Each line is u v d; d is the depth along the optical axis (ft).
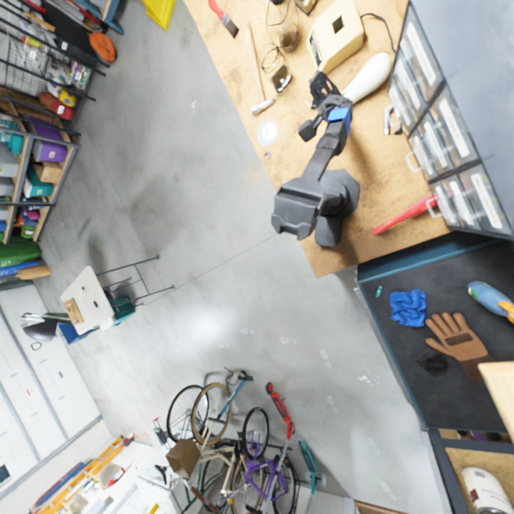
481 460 2.351
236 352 8.290
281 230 1.405
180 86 6.397
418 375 2.399
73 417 18.315
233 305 7.704
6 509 14.300
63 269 14.932
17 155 9.133
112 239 10.634
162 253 8.947
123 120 7.998
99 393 18.365
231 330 8.102
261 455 7.375
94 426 19.265
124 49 7.082
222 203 6.763
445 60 0.928
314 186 1.257
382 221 2.274
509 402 0.746
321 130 2.332
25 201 11.508
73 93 8.446
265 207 6.065
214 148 6.380
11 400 16.034
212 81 5.856
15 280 18.209
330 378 6.493
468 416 2.261
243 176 6.150
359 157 2.225
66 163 10.320
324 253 2.671
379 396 5.867
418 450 5.724
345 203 2.267
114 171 9.094
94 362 16.879
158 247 8.974
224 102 5.844
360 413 6.299
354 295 5.481
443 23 0.904
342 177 2.324
